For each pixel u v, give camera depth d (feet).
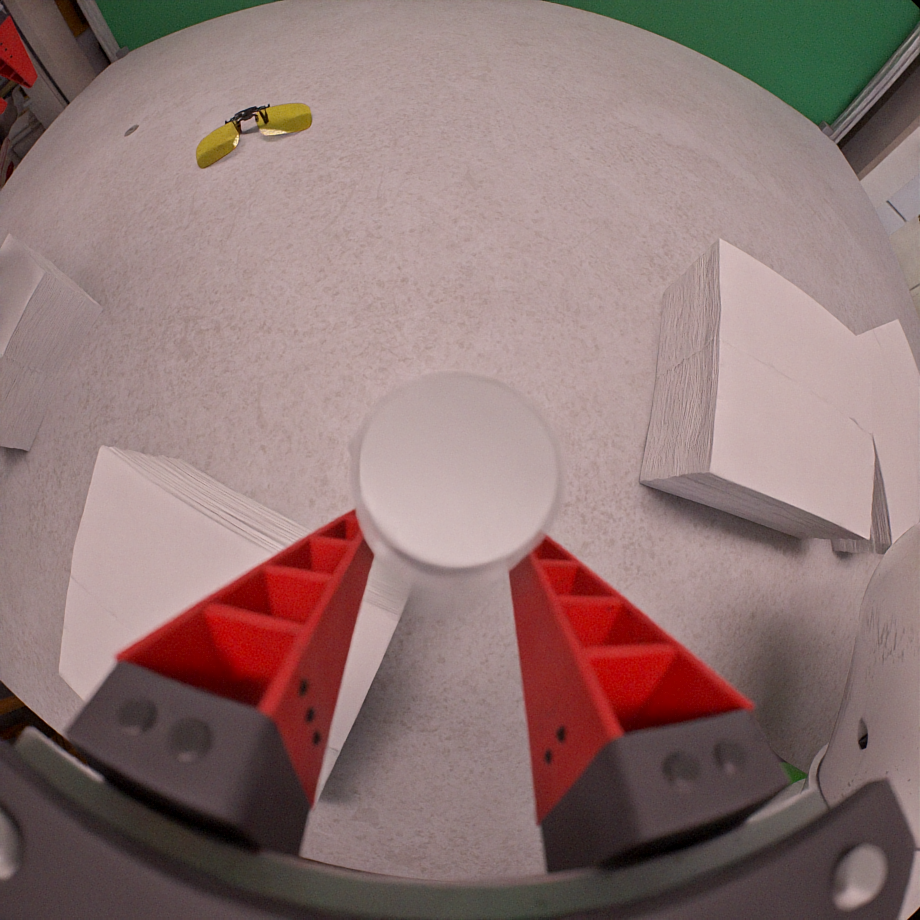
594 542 0.776
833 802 0.201
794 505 0.542
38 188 0.920
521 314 0.847
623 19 1.262
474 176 0.914
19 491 0.714
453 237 0.874
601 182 0.937
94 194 0.894
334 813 0.648
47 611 0.668
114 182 0.902
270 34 1.106
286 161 0.908
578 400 0.821
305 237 0.861
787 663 0.741
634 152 0.979
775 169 1.065
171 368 0.794
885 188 1.345
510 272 0.864
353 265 0.851
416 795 0.669
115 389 0.779
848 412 0.588
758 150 1.081
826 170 1.159
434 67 1.023
